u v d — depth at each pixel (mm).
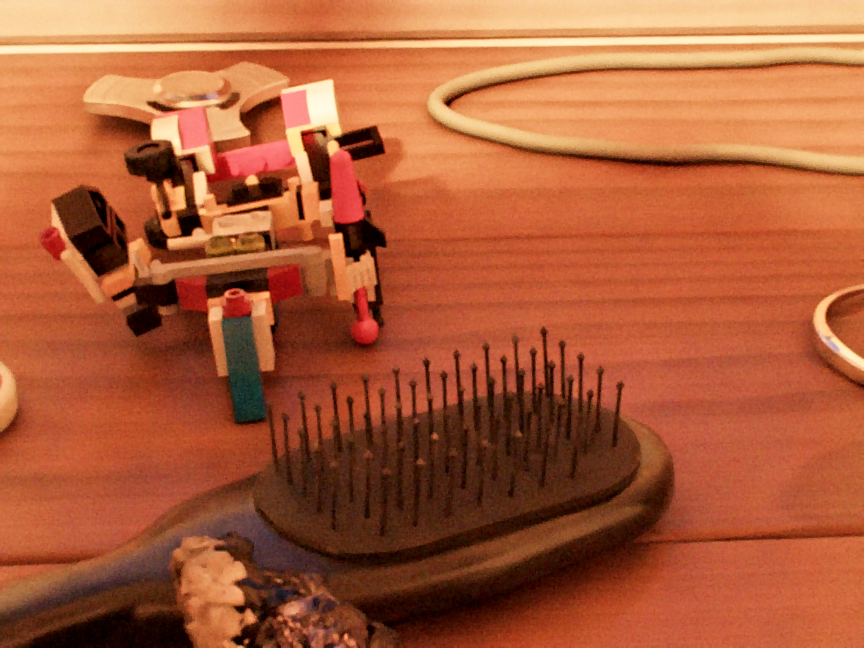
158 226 594
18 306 565
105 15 752
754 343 554
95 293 530
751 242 608
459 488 448
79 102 693
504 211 624
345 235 532
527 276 586
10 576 454
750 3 772
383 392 455
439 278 584
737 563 464
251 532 439
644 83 717
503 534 441
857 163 648
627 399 527
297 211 561
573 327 560
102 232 524
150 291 525
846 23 779
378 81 714
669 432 513
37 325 555
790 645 438
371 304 552
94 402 520
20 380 529
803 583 457
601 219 620
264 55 734
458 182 642
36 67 720
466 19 765
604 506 453
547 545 443
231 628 360
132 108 666
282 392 527
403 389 529
